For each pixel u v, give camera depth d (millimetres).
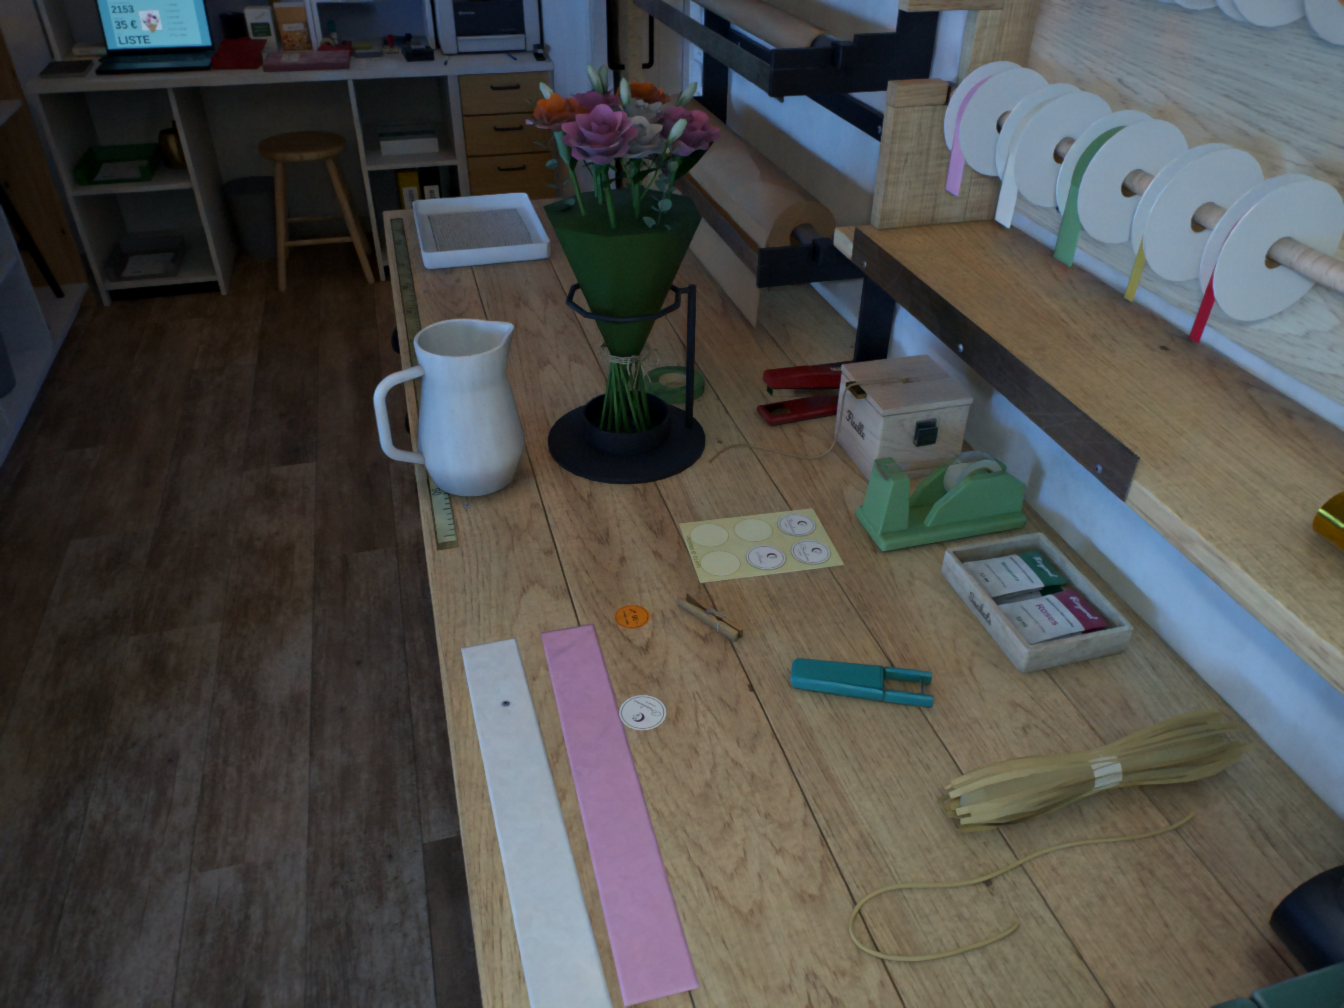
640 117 955
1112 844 735
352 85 3436
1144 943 671
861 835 738
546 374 1327
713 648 899
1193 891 704
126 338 3403
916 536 1018
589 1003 631
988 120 887
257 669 2118
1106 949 667
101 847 1754
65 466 2748
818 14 1428
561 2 3250
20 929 1625
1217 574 589
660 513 1070
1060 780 737
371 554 2448
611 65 2876
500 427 1050
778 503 1089
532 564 995
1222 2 618
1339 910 342
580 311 1048
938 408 1086
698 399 1277
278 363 3269
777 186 1332
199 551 2447
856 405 1127
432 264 1610
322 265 3964
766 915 683
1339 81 658
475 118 3589
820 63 1115
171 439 2872
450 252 1607
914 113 964
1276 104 706
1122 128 747
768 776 781
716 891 698
